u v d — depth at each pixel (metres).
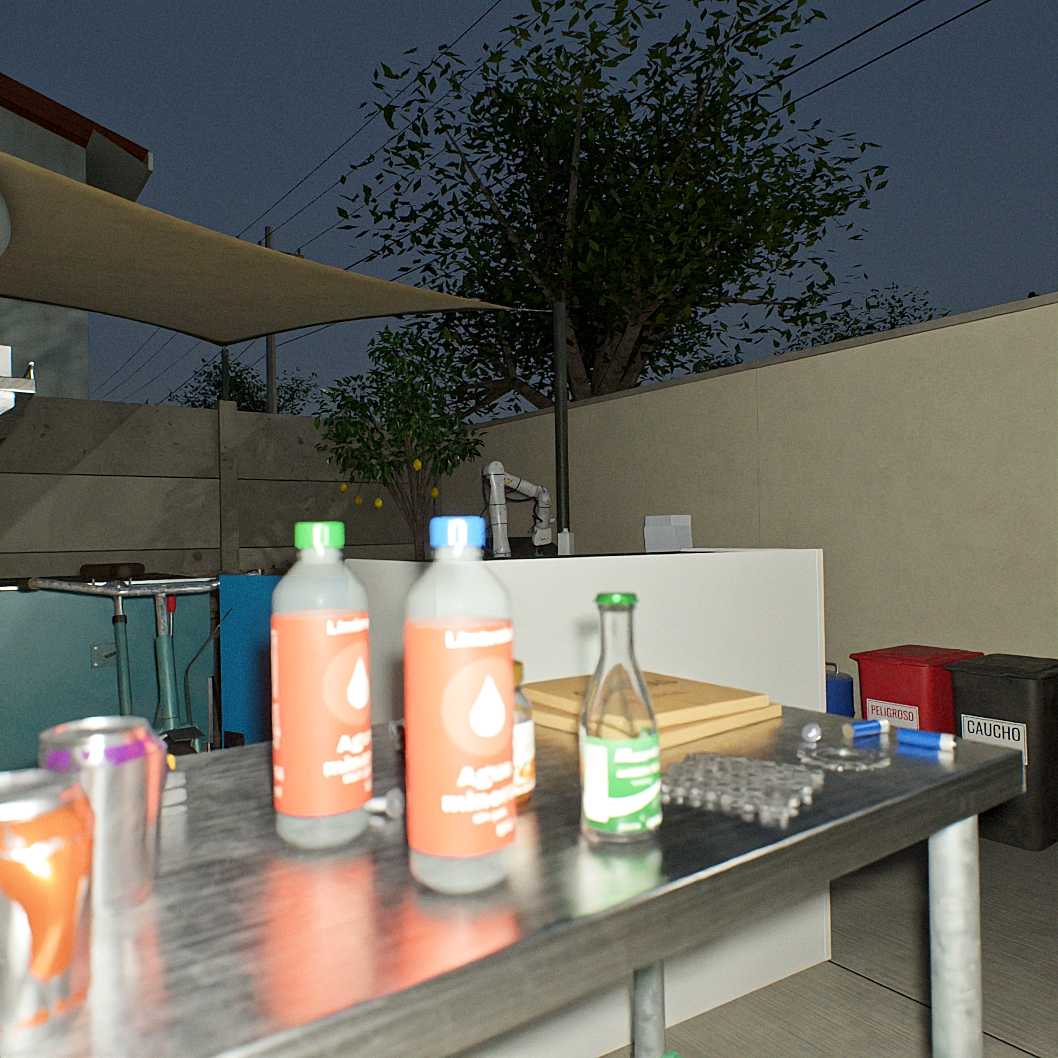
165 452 5.604
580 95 7.038
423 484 6.201
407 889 0.474
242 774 0.715
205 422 5.764
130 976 0.384
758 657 1.869
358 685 0.552
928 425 3.506
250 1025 0.344
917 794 0.637
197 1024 0.345
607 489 5.181
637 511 4.963
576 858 0.515
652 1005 1.066
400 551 6.663
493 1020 0.399
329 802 0.537
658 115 7.743
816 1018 1.739
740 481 4.326
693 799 0.625
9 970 0.322
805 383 3.997
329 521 6.305
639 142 8.748
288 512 6.114
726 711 0.848
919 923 2.149
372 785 0.676
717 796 0.627
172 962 0.397
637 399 4.951
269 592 2.055
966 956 0.738
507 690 0.481
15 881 0.319
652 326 9.441
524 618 1.548
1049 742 2.623
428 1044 0.377
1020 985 1.850
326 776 0.536
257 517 5.975
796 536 4.049
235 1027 0.343
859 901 2.283
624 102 8.042
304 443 6.195
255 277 4.215
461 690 0.463
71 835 0.336
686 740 0.794
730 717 0.842
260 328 5.184
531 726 0.626
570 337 8.723
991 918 2.170
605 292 7.832
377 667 1.719
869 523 3.732
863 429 3.751
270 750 0.795
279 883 0.486
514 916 0.438
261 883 0.486
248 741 2.104
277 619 0.545
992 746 0.761
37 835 0.328
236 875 0.499
